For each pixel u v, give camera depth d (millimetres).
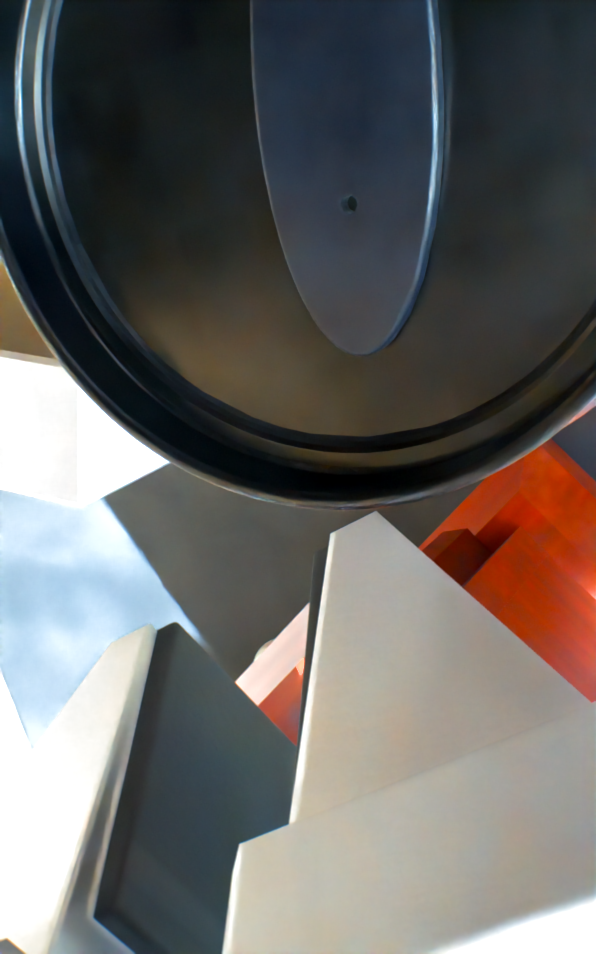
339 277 142
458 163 135
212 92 145
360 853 56
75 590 393
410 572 78
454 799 55
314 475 148
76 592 393
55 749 88
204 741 89
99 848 78
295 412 150
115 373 156
